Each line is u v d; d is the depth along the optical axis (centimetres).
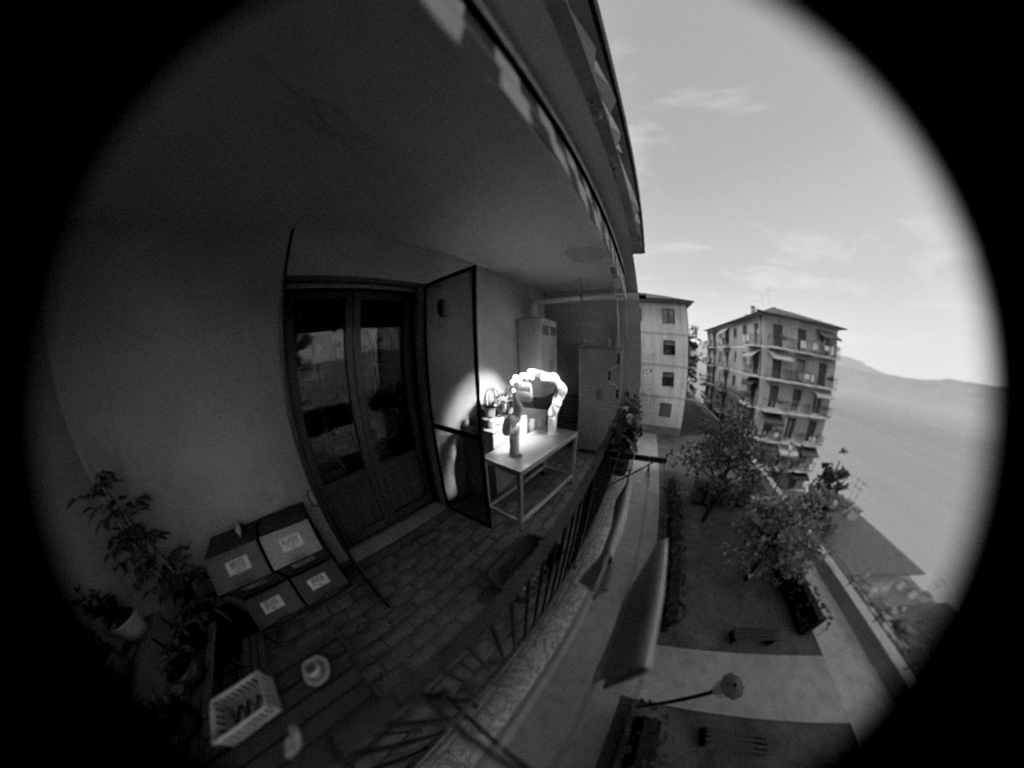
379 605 92.2
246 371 64.4
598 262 210.4
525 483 278.4
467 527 197.6
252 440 69.2
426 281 176.9
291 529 71.0
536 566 57.3
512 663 62.5
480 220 130.1
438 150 51.9
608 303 320.9
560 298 290.3
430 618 92.2
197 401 35.9
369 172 53.1
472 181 81.5
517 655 68.3
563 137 43.8
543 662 62.0
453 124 37.3
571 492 251.2
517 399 184.7
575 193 91.8
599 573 56.4
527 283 316.4
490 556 160.1
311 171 34.4
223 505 43.8
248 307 57.8
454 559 154.2
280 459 86.6
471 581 131.6
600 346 340.3
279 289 73.2
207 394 41.7
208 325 36.9
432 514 213.3
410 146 44.9
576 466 313.2
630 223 459.8
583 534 143.2
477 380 163.5
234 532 43.6
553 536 70.8
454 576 135.3
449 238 154.9
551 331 342.5
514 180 82.8
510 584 50.4
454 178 76.5
